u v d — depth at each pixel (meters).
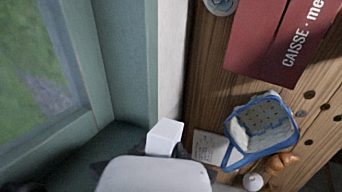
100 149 0.309
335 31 0.400
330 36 0.408
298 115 0.545
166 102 0.452
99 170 0.175
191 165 0.191
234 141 0.543
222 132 0.655
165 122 0.270
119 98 0.336
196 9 0.430
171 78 0.435
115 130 0.350
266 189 0.794
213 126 0.646
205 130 0.663
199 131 0.659
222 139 0.660
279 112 0.545
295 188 0.764
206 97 0.577
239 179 0.807
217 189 1.014
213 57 0.493
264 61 0.361
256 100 0.434
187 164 0.191
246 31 0.335
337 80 0.463
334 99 0.495
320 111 0.529
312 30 0.313
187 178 0.161
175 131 0.255
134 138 0.345
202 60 0.505
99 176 0.166
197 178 0.167
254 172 0.755
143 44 0.262
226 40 0.459
